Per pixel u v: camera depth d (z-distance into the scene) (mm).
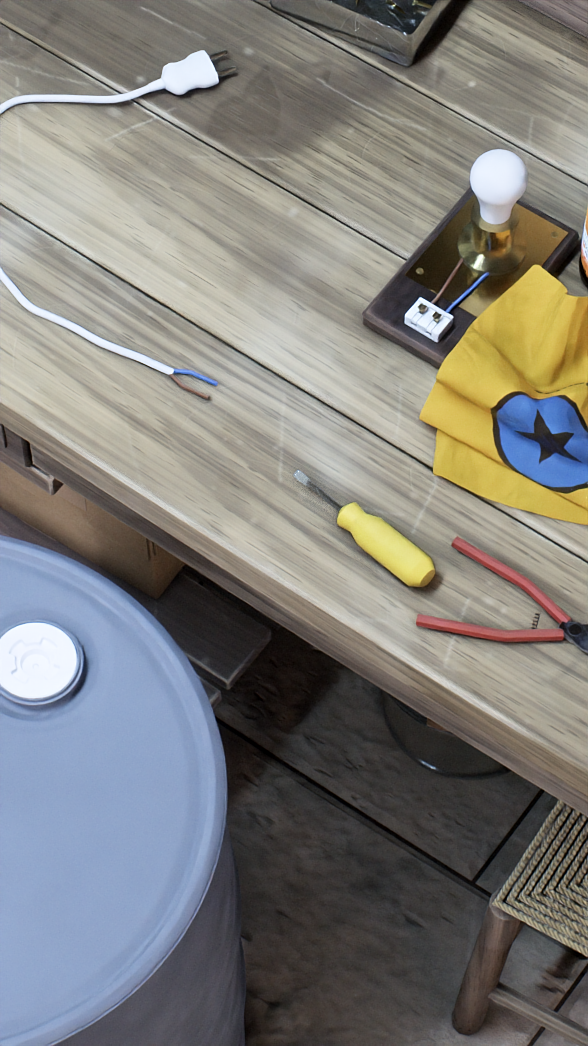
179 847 1936
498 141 2192
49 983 1864
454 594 1931
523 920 2283
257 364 2055
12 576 2079
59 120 2201
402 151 2185
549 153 2185
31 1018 1849
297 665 2829
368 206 2150
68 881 1916
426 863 2686
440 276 2086
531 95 2223
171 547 2088
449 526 1967
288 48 2252
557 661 1897
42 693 2009
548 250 2103
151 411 2027
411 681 1917
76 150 2182
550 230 2115
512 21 2273
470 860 2688
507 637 1899
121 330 2073
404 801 2730
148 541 2535
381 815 2721
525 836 2705
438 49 2253
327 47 2253
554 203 2154
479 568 1945
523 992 2595
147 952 1880
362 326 2078
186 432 2015
